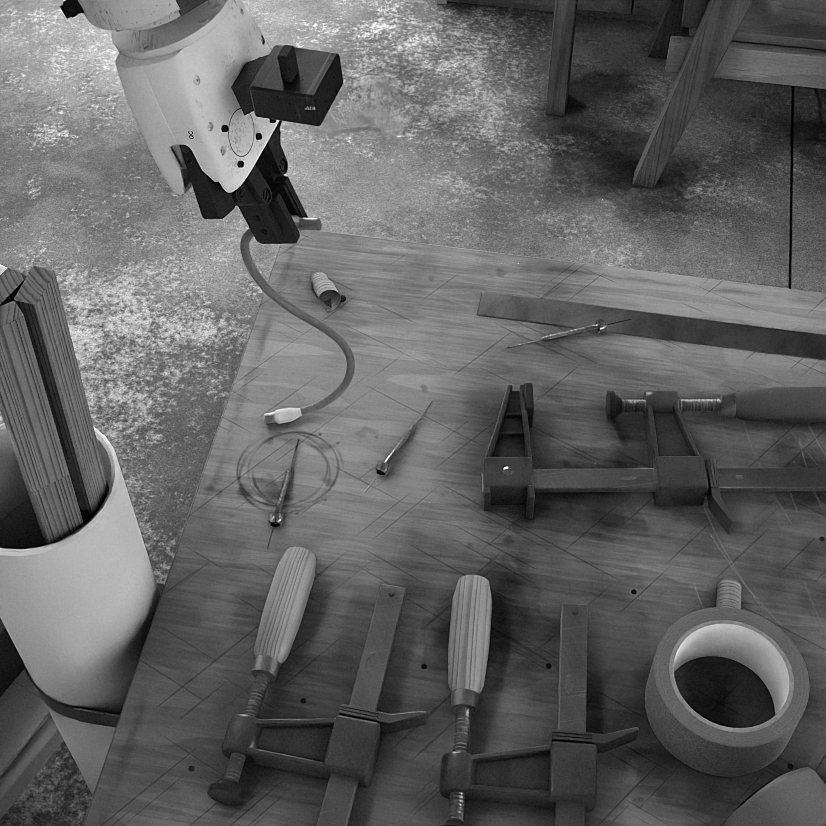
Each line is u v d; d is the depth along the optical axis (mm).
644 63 2716
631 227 2429
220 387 2213
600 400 1095
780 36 2254
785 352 1123
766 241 2404
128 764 908
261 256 2396
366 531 1020
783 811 815
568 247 2401
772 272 2357
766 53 2262
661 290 1168
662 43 2695
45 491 812
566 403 1094
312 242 1210
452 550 1009
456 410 1091
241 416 1089
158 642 965
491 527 1021
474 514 1028
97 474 857
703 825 878
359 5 2847
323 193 2494
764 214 2446
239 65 796
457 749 893
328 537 1018
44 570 863
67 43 2780
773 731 866
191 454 2130
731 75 2309
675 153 2550
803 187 2488
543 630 967
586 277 1179
